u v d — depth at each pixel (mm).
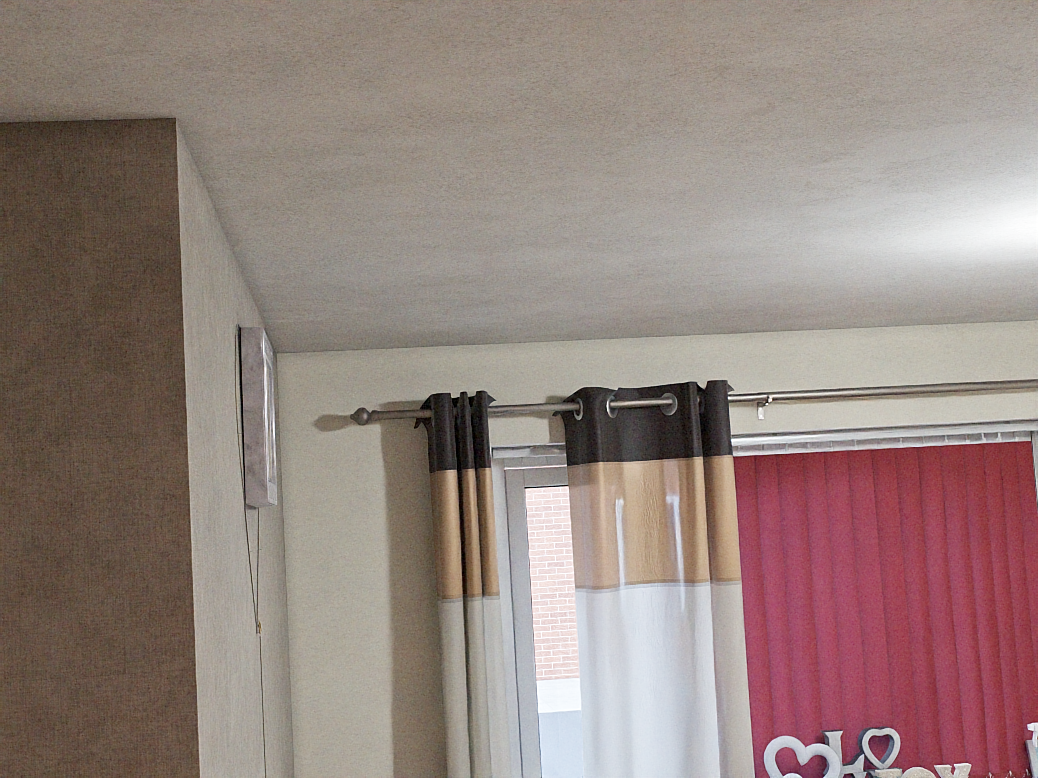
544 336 4318
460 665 4147
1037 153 2365
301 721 4258
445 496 4193
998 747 4580
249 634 2750
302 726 4257
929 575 4618
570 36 1664
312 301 3430
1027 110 2097
